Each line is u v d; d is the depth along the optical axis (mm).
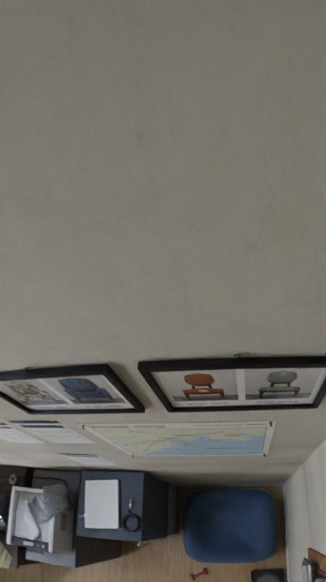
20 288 297
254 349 475
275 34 105
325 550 1000
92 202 215
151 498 1655
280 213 247
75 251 264
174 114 154
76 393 583
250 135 175
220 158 193
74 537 1497
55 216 219
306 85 137
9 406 659
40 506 1376
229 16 93
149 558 2083
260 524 2066
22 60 90
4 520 1428
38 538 1322
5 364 461
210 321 402
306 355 496
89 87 123
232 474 1742
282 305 375
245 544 2045
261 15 93
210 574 2049
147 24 92
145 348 456
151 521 1611
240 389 597
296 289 347
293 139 178
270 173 207
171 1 81
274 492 2321
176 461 1333
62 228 234
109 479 1548
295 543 1714
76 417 749
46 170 174
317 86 137
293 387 596
